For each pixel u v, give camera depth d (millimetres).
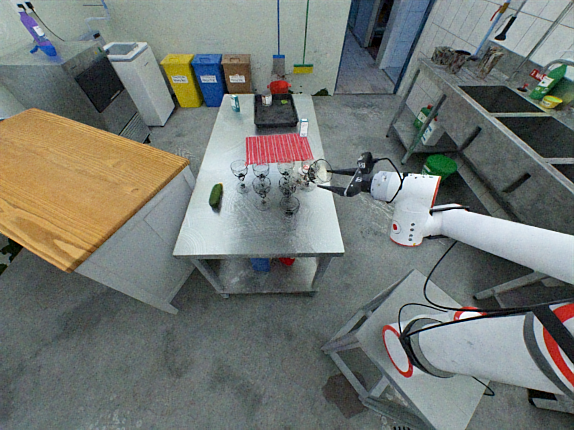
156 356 1282
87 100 1698
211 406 1148
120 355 1285
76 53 1630
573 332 211
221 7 2507
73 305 1456
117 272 888
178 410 1138
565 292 1334
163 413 1130
